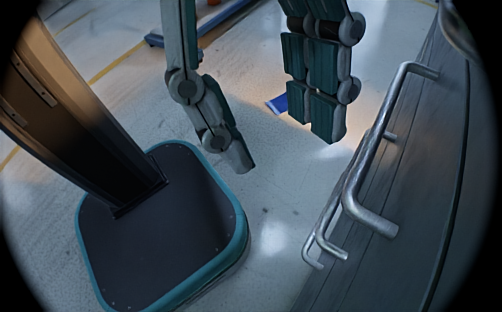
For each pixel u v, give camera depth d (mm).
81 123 375
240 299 681
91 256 540
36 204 944
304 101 135
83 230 581
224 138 109
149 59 1471
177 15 75
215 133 106
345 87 106
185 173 648
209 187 616
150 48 1551
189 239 544
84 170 441
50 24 2296
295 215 809
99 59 1572
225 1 1637
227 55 1389
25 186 1009
